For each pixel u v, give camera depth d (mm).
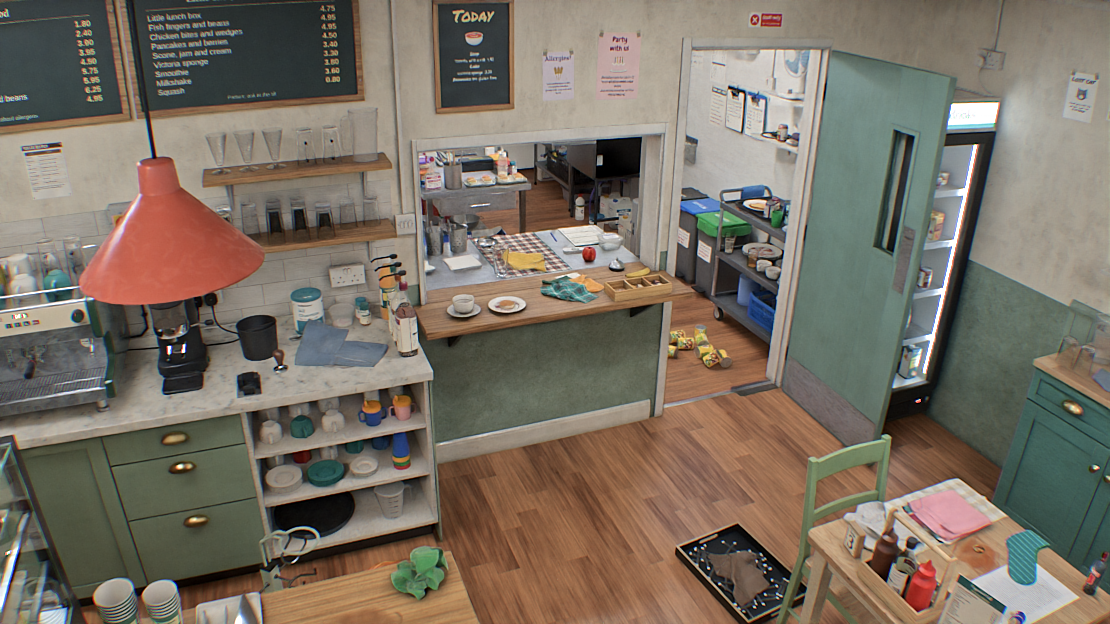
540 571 3240
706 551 3357
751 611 3037
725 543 3395
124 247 1060
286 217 3143
